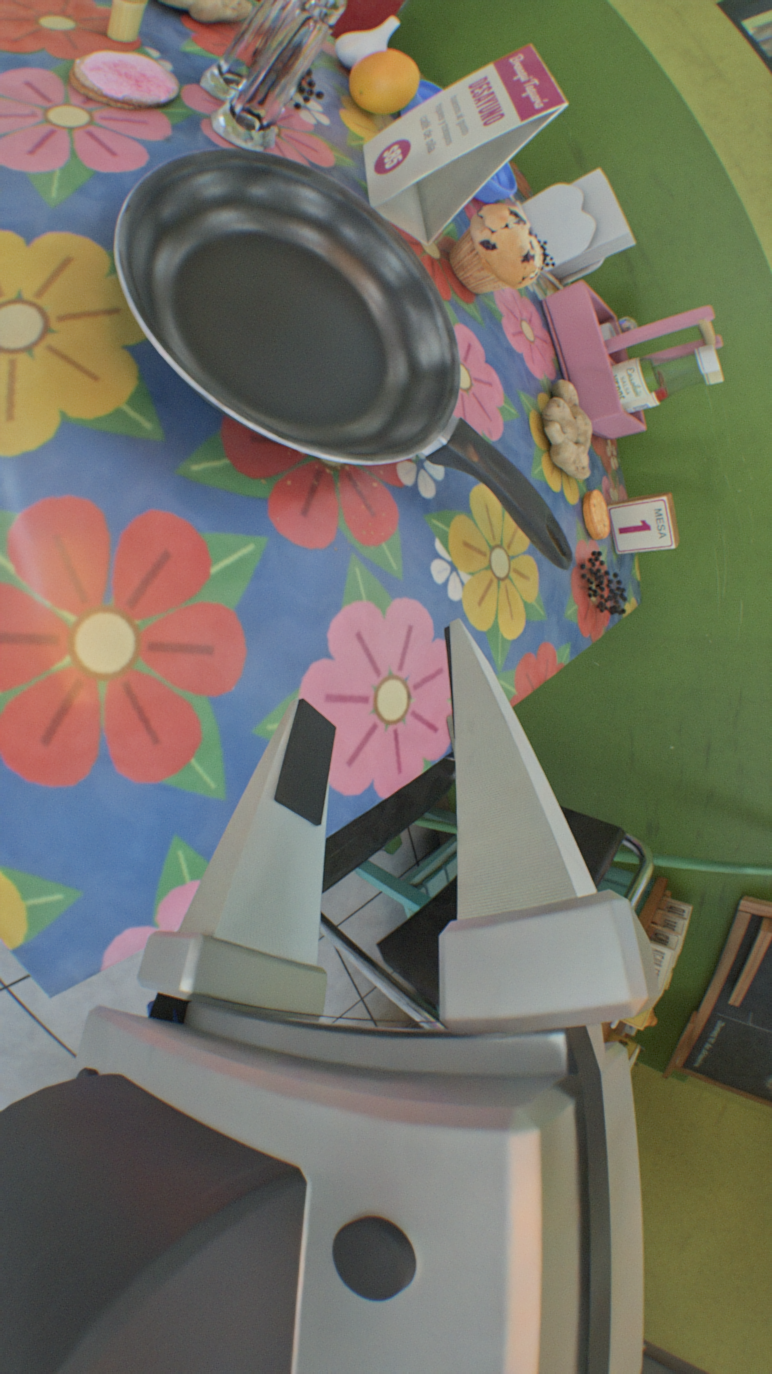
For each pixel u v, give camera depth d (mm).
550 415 343
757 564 493
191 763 172
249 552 185
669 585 619
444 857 1152
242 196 133
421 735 266
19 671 124
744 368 390
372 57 131
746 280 320
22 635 124
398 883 1054
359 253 188
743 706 576
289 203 150
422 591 260
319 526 208
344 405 206
